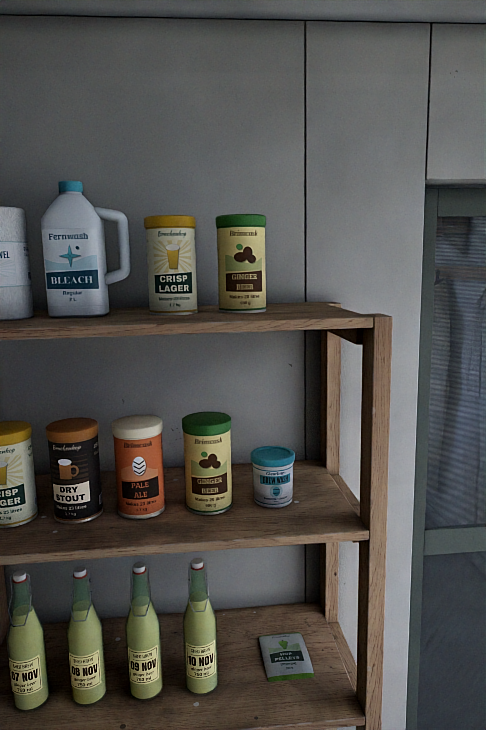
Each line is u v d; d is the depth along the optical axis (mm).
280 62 1286
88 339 1354
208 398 1409
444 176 1369
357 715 1142
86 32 1236
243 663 1297
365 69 1307
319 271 1380
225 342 1388
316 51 1290
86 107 1263
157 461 1137
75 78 1250
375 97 1321
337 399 1364
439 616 1701
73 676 1169
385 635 1580
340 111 1318
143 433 1103
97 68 1251
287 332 1399
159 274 1096
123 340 1363
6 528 1106
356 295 1400
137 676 1177
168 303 1102
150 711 1164
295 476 1341
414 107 1333
